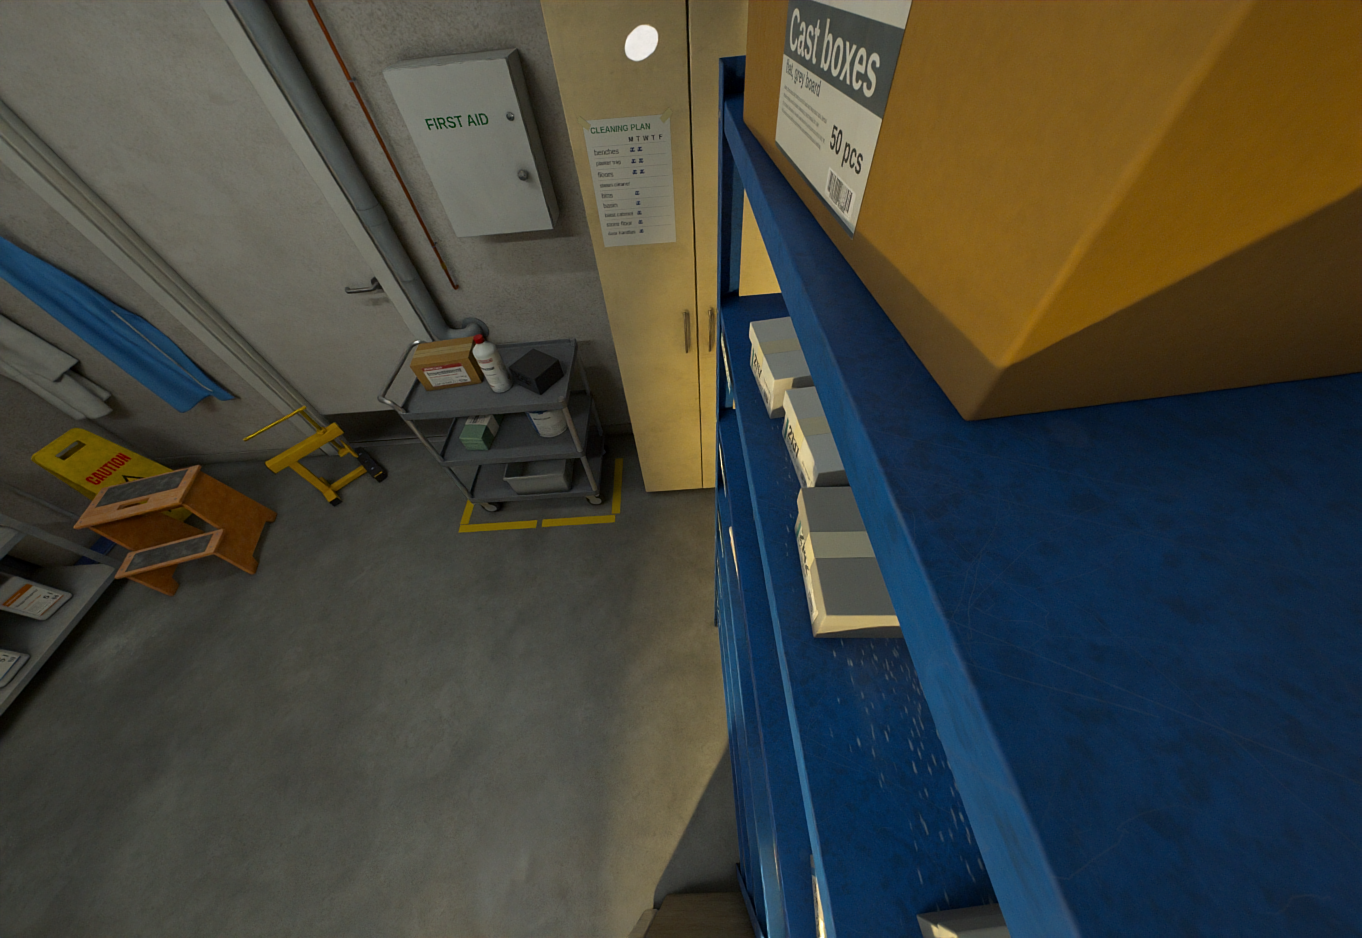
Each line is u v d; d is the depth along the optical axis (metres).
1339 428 0.143
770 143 0.333
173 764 1.679
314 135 1.351
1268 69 0.081
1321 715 0.096
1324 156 0.094
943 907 0.250
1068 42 0.103
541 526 2.243
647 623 1.889
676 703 1.686
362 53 1.277
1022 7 0.113
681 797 1.503
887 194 0.185
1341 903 0.078
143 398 2.289
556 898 1.367
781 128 0.303
